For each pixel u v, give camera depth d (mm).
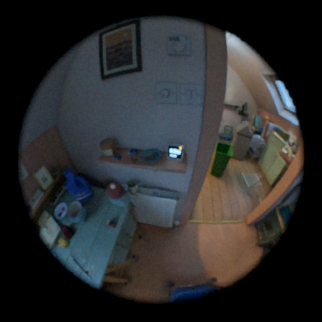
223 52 229
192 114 433
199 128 465
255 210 943
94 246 390
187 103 401
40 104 319
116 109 480
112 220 529
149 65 334
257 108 2261
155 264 815
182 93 379
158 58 310
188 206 859
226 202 1368
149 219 999
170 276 694
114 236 455
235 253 770
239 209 1237
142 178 761
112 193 517
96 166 801
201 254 865
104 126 554
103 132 581
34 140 428
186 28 200
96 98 453
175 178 694
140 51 286
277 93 1067
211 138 466
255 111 2342
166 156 542
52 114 495
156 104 437
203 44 236
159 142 554
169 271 744
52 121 544
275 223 616
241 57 1122
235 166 1966
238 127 1898
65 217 489
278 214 610
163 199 697
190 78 342
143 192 742
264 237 747
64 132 646
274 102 1239
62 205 549
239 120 2694
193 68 314
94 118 531
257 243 759
